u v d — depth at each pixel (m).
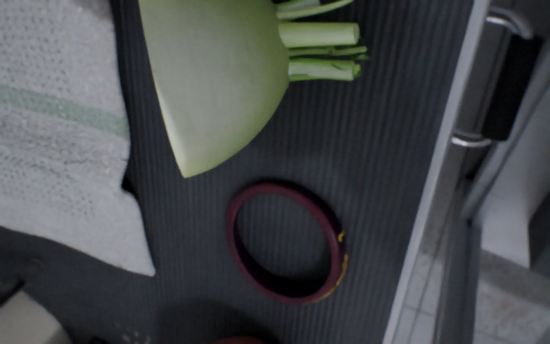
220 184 0.277
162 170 0.289
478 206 0.751
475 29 0.193
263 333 0.325
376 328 0.284
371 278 0.268
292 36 0.184
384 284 0.266
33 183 0.335
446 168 0.892
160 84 0.160
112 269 0.355
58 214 0.340
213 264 0.311
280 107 0.239
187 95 0.163
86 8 0.248
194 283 0.327
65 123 0.293
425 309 1.064
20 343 0.393
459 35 0.193
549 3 0.713
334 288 0.264
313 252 0.275
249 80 0.174
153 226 0.316
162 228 0.313
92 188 0.308
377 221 0.249
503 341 1.024
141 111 0.274
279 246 0.282
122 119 0.271
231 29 0.168
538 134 0.657
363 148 0.232
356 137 0.231
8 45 0.281
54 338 0.414
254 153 0.258
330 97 0.226
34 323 0.406
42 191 0.336
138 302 0.362
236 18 0.170
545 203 0.681
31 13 0.264
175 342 0.368
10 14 0.269
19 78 0.292
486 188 0.732
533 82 0.640
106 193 0.305
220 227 0.293
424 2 0.192
